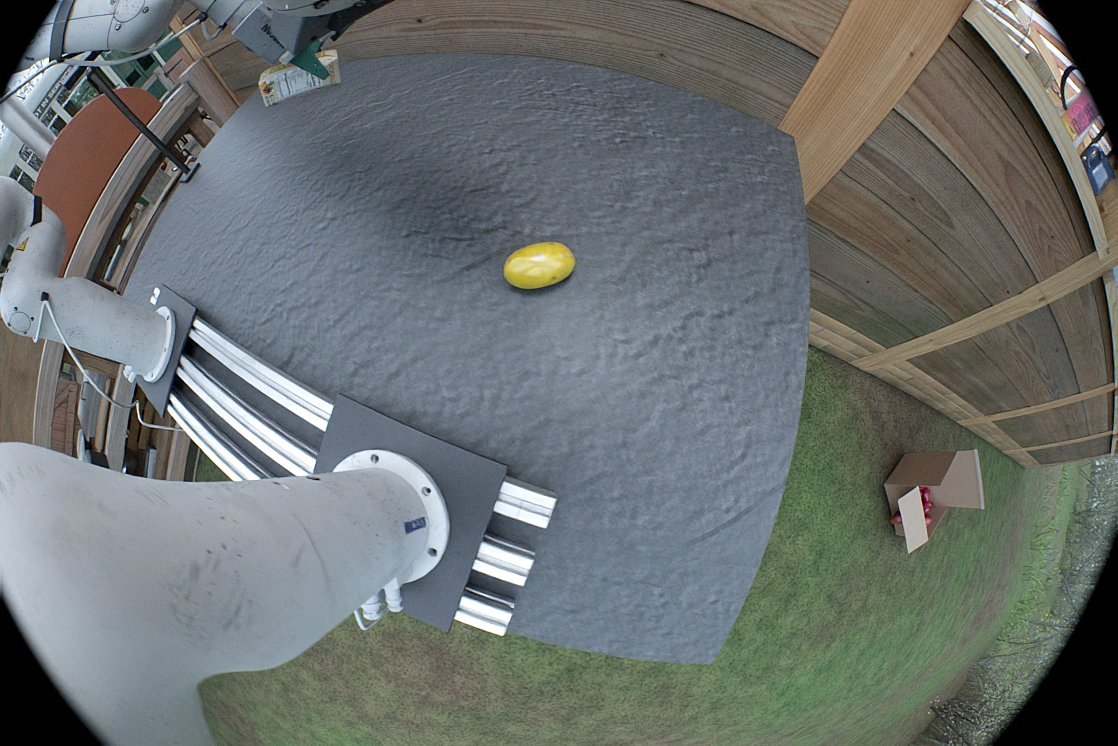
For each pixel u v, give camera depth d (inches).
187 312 12.46
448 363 13.02
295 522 4.44
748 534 10.99
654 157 15.79
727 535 11.04
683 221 14.67
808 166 19.81
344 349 13.22
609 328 13.32
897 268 22.73
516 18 17.05
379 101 17.91
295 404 11.40
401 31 19.01
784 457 11.76
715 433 12.15
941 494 29.99
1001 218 8.91
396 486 9.17
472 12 16.92
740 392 12.55
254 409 12.15
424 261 14.23
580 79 17.86
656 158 15.77
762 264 14.10
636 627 10.12
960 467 25.70
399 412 12.52
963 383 29.09
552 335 13.27
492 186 15.27
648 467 11.90
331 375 12.93
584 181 15.29
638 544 11.12
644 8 13.95
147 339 10.22
